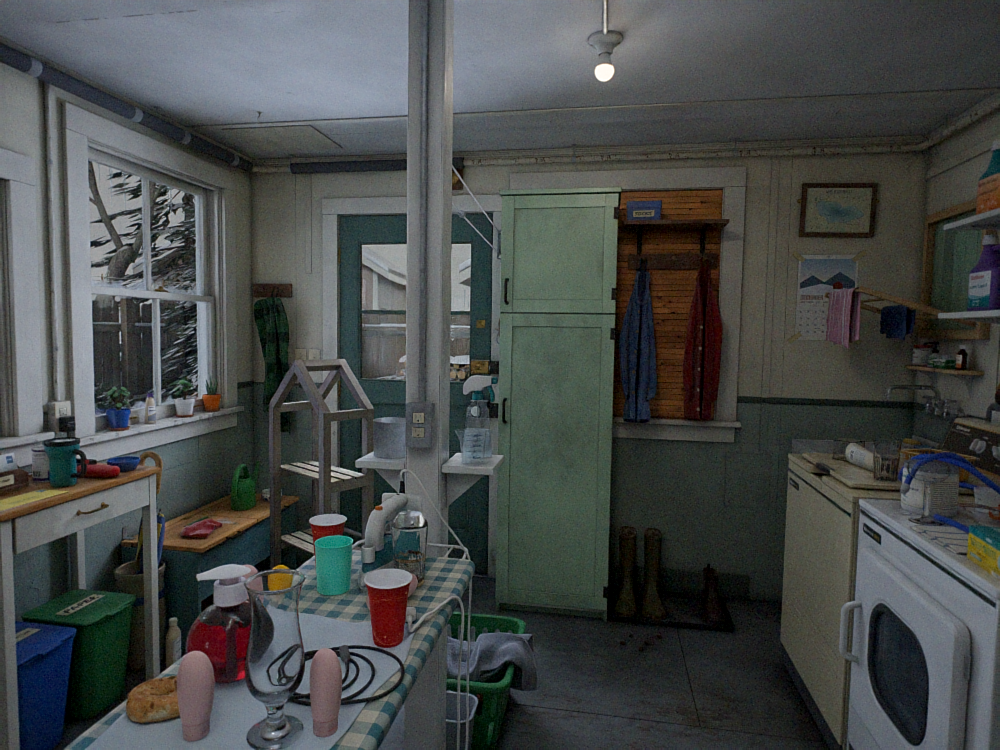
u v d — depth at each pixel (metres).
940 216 2.832
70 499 2.008
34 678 1.962
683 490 3.336
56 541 2.421
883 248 3.091
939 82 2.387
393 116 2.860
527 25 1.990
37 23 2.028
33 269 2.270
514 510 3.063
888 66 2.252
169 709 0.828
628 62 2.252
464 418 3.547
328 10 1.916
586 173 3.304
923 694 1.433
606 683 2.500
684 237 3.255
